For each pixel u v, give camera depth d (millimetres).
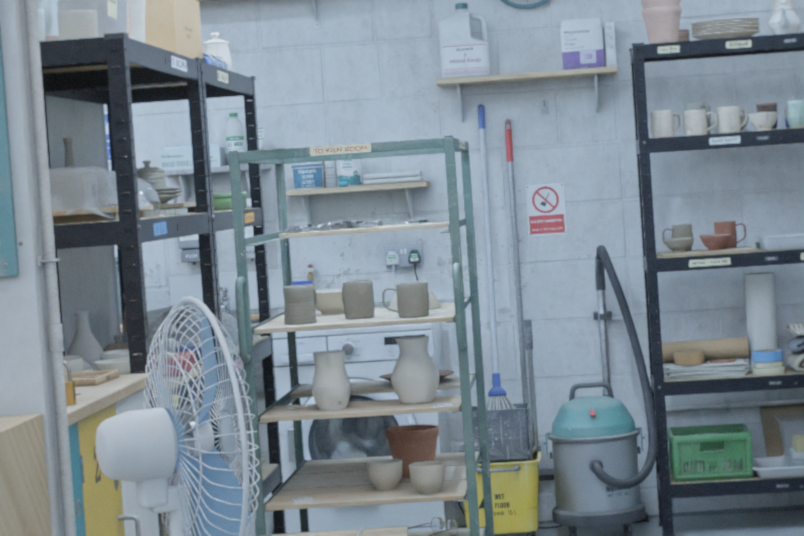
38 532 2993
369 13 7486
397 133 7500
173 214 4739
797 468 6987
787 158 7384
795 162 7382
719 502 7469
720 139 6950
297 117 7529
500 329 7504
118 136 4082
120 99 4078
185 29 5146
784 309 7413
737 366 7043
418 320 4941
